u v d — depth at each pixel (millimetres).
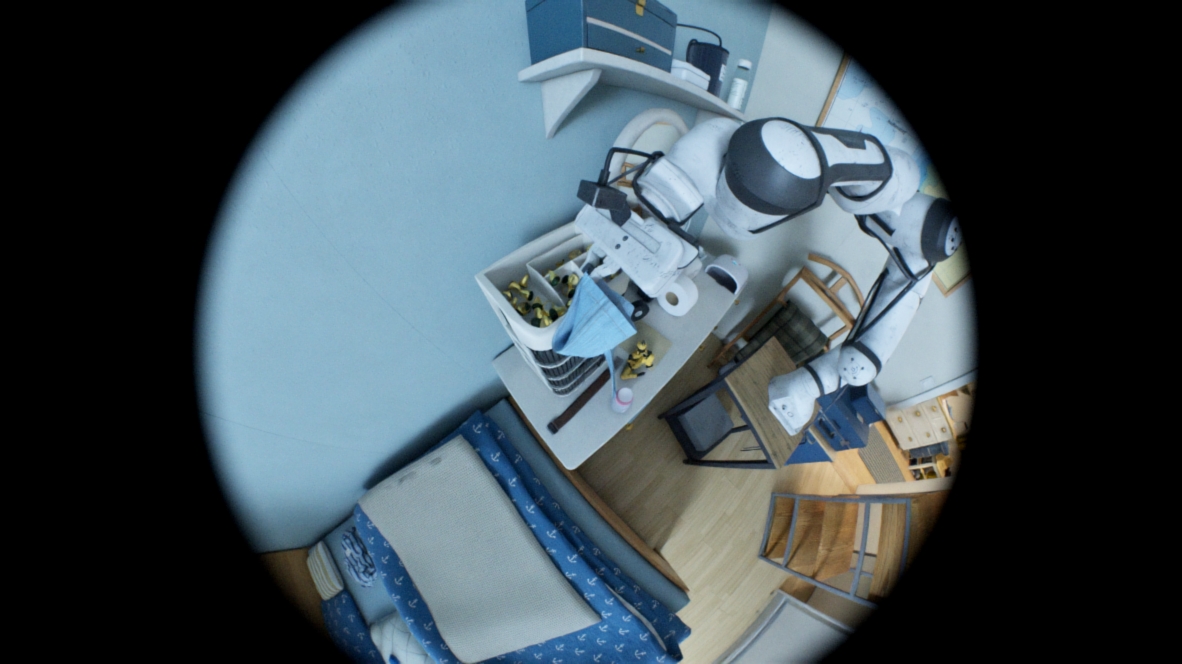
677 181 152
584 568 424
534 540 479
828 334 720
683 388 1343
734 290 782
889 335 150
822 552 343
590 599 372
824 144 58
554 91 177
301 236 104
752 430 508
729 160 116
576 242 385
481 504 531
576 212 462
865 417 476
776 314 834
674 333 674
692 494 994
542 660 226
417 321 364
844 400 562
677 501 982
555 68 118
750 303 1126
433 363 473
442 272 341
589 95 229
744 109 421
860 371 201
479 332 531
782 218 131
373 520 379
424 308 359
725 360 1436
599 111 268
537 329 284
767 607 435
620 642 266
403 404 466
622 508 986
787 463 953
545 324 310
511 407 845
